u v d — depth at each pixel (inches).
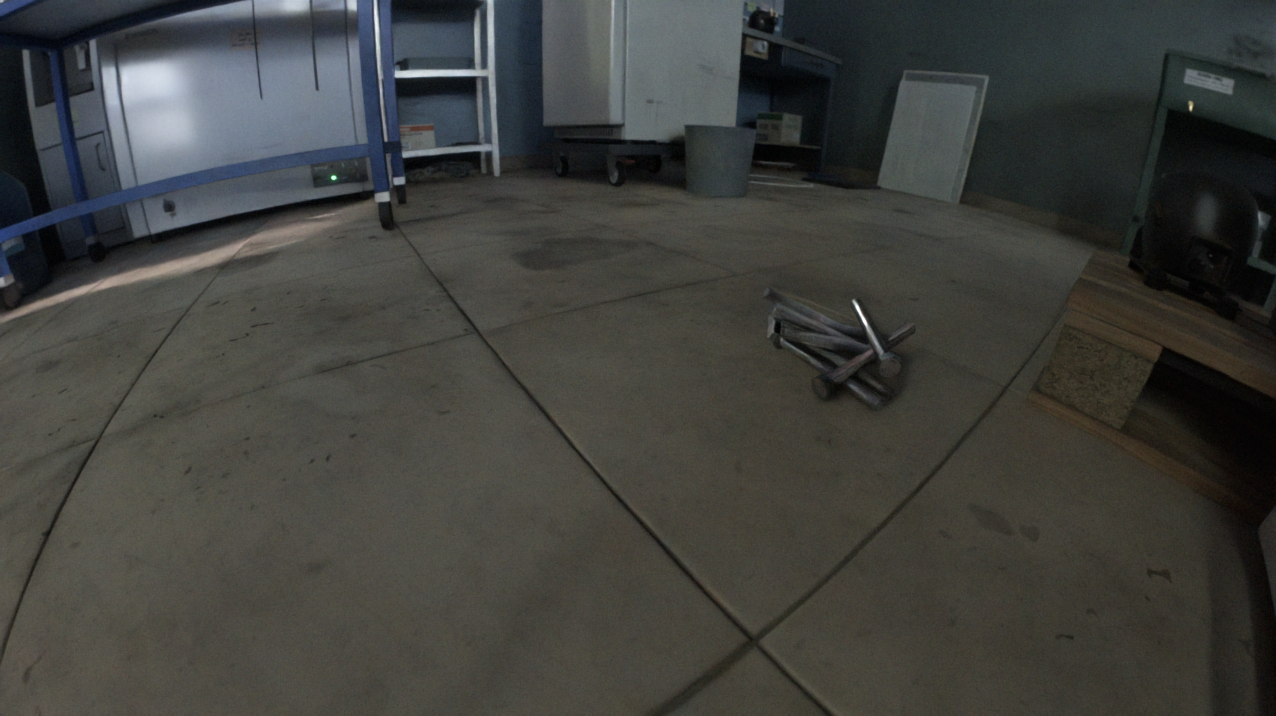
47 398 11.52
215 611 6.44
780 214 48.73
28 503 6.95
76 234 38.10
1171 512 8.98
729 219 43.63
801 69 101.24
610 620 7.64
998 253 41.25
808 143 125.35
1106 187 66.68
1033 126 75.26
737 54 64.46
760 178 92.18
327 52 46.00
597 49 55.31
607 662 6.90
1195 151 49.66
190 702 4.78
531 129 92.14
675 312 20.92
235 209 47.08
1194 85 36.28
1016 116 77.52
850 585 8.28
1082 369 12.55
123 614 5.64
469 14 73.58
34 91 26.58
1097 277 14.64
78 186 30.99
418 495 10.09
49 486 7.75
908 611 7.63
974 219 67.12
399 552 8.56
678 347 17.67
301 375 14.69
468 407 13.51
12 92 24.79
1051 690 5.66
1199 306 13.45
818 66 103.21
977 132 85.99
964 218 66.14
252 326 18.54
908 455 11.98
